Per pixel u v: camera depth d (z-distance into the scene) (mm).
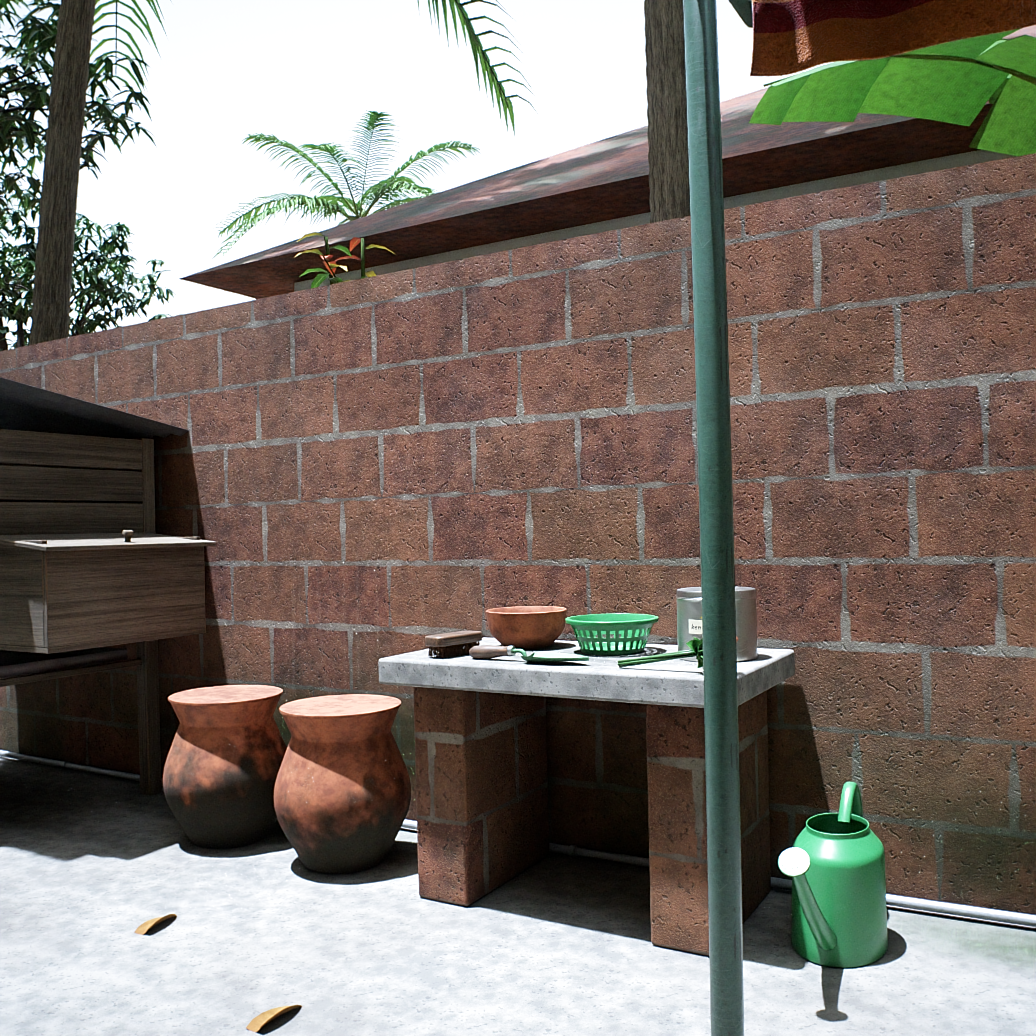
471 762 2192
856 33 982
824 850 1845
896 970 1796
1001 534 2000
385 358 2807
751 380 2267
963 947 1882
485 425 2636
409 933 2031
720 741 1247
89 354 3488
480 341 2644
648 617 2283
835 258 2170
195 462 3205
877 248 2125
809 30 999
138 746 3350
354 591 2864
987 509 2013
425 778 2218
